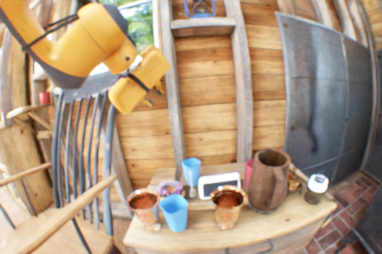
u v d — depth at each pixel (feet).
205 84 2.596
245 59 2.003
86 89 2.023
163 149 2.898
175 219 0.966
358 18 1.379
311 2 1.927
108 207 1.359
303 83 1.919
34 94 2.343
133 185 3.151
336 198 2.014
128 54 0.947
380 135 1.477
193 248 0.856
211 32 2.225
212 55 2.478
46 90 2.768
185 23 1.935
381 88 1.336
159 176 2.031
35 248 0.251
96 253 0.882
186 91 2.639
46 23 2.236
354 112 1.908
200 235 0.986
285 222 0.894
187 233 1.021
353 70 1.703
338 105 1.927
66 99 2.037
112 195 3.291
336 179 2.302
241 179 1.747
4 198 1.696
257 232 0.896
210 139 2.806
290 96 1.985
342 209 1.594
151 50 1.184
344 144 2.091
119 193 2.656
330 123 2.021
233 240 0.878
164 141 2.860
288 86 1.940
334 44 1.660
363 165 2.152
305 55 1.809
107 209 1.342
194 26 1.947
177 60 2.528
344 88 1.834
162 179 1.948
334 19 1.922
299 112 2.028
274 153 1.225
